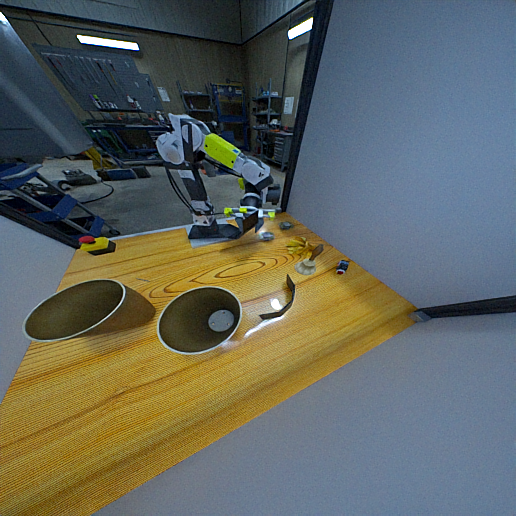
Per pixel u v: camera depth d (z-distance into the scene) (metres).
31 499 0.197
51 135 1.344
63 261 0.479
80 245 0.537
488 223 0.246
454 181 0.257
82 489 0.203
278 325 0.367
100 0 2.840
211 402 0.267
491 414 0.121
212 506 0.139
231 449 0.203
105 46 3.235
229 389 0.280
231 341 0.339
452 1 0.193
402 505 0.093
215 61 3.909
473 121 0.217
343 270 0.469
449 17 0.199
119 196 2.515
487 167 0.224
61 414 0.252
